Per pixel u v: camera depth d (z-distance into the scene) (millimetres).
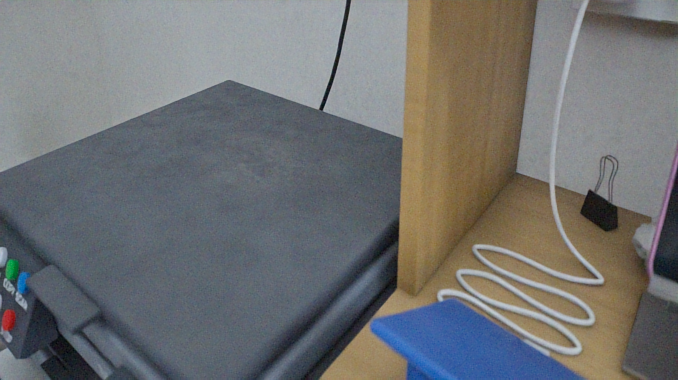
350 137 576
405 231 389
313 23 709
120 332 349
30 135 1060
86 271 389
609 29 475
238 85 723
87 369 471
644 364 337
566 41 502
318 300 362
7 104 1013
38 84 1052
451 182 414
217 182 497
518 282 415
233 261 396
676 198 323
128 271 388
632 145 490
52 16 1046
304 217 444
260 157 539
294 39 741
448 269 430
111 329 369
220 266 391
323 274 381
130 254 406
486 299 394
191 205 464
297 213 450
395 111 660
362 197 470
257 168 519
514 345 292
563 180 543
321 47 712
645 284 410
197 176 508
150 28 980
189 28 899
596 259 437
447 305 317
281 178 501
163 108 657
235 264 393
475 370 247
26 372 553
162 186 493
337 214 447
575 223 481
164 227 436
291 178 501
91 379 462
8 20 984
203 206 462
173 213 453
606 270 425
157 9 947
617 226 473
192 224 439
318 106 748
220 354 320
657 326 364
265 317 345
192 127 606
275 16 753
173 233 428
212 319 345
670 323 367
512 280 417
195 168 522
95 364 401
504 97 478
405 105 357
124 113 1148
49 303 369
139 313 351
